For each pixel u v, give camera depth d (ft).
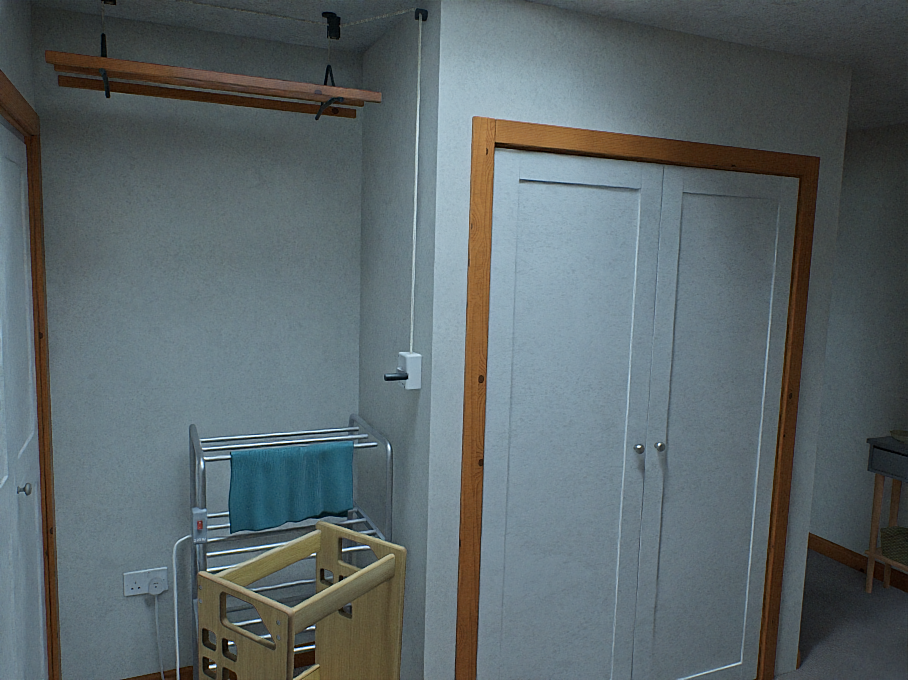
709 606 8.583
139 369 7.925
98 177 7.531
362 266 8.731
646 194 7.428
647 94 7.280
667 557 8.206
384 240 7.903
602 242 7.306
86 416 7.763
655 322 7.683
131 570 8.151
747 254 8.143
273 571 5.908
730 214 7.965
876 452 11.323
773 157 8.011
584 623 7.822
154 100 7.659
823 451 13.118
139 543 8.150
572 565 7.656
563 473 7.459
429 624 6.988
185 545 8.365
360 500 9.036
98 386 7.776
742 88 7.782
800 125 8.200
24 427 6.615
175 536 8.305
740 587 8.764
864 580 12.072
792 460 8.745
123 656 8.230
